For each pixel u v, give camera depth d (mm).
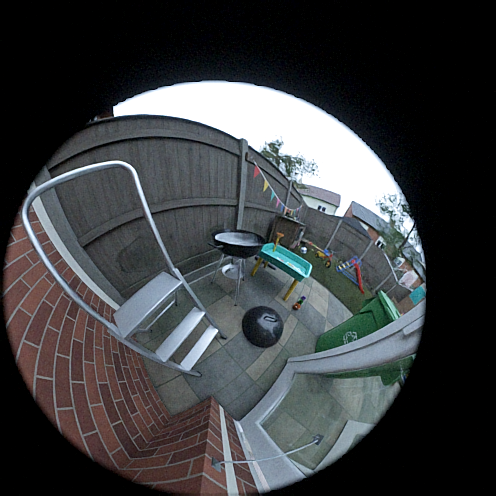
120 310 295
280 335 721
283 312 978
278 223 1401
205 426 164
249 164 532
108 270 552
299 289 1217
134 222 498
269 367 615
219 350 756
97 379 151
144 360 640
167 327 892
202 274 1373
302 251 2100
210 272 1454
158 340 793
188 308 1050
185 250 983
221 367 655
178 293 1196
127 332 240
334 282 1320
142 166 231
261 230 1568
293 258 1079
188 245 965
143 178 305
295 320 893
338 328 460
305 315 918
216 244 680
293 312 965
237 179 658
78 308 245
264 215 1322
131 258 658
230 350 753
